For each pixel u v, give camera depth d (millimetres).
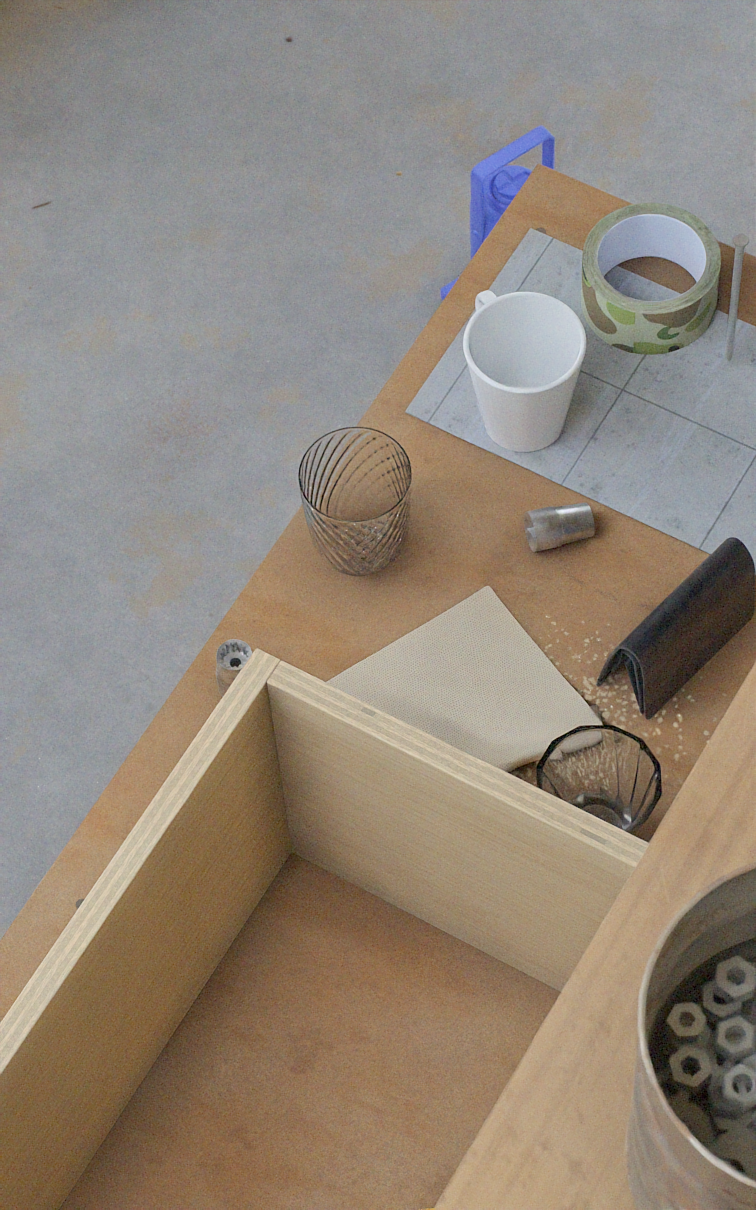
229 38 3591
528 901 1915
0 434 3315
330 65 3564
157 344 3368
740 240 2132
